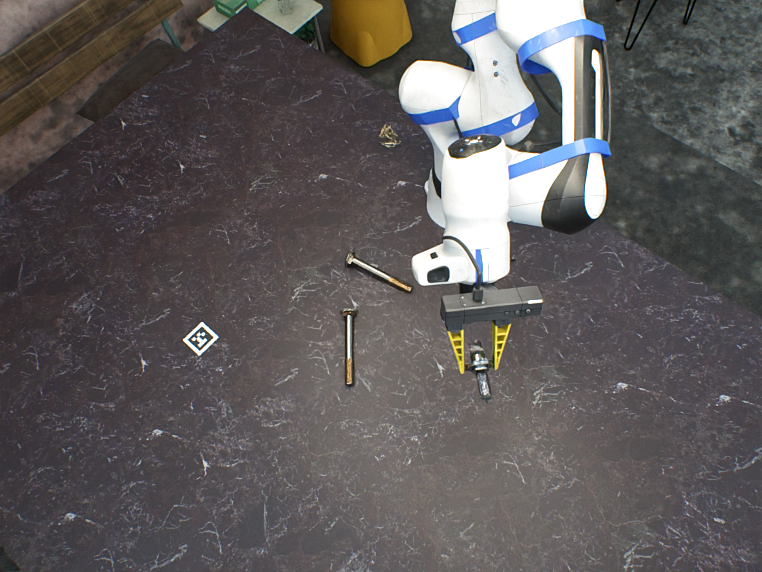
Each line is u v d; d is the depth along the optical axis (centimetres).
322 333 125.3
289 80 158.0
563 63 72.1
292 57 161.8
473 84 101.2
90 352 126.4
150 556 107.9
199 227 138.9
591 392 116.4
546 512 107.3
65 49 198.2
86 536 110.0
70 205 144.0
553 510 107.4
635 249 129.8
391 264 131.6
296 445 115.2
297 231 136.9
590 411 114.8
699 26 274.0
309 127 150.5
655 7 280.8
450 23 283.9
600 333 121.7
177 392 121.4
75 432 118.9
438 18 285.9
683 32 273.0
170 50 207.4
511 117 100.9
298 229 137.1
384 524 108.0
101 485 114.0
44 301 132.6
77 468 115.7
